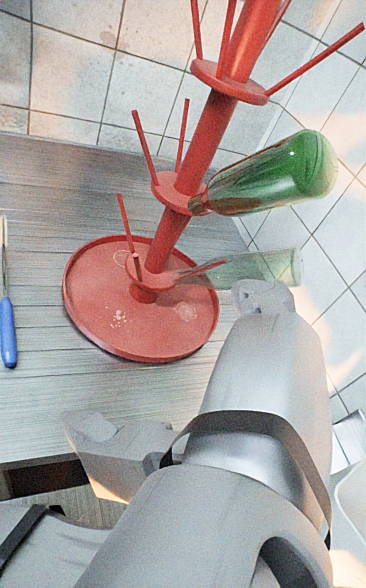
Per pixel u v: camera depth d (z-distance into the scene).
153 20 0.586
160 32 0.605
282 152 0.789
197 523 0.069
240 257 0.872
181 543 0.065
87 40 0.583
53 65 0.599
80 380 0.513
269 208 0.840
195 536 0.066
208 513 0.071
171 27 0.603
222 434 0.099
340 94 0.631
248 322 0.141
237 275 0.818
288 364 0.109
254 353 0.118
